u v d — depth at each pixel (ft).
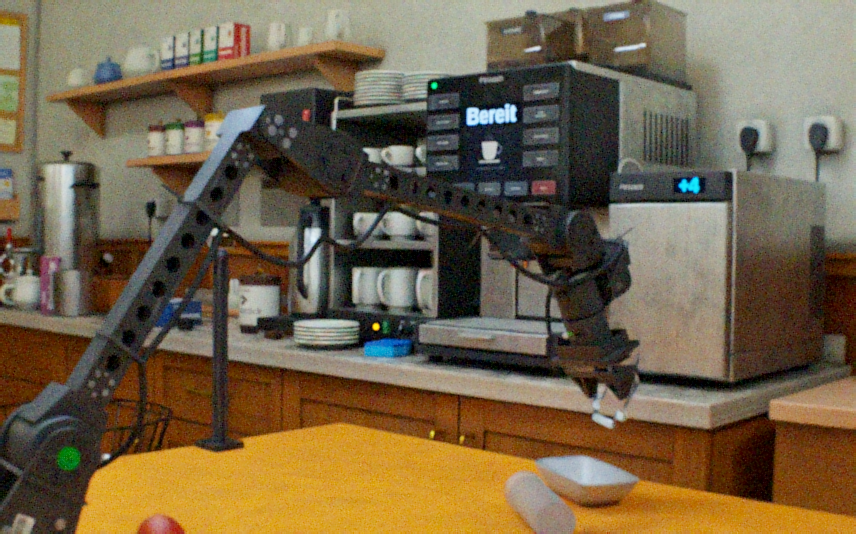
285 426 7.288
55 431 2.820
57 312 9.672
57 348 9.549
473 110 6.325
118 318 3.029
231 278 11.111
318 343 7.174
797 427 5.071
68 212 11.219
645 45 7.259
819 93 6.778
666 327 5.576
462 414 6.178
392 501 4.518
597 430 5.533
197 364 8.003
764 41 7.042
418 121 7.954
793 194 6.003
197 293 11.323
